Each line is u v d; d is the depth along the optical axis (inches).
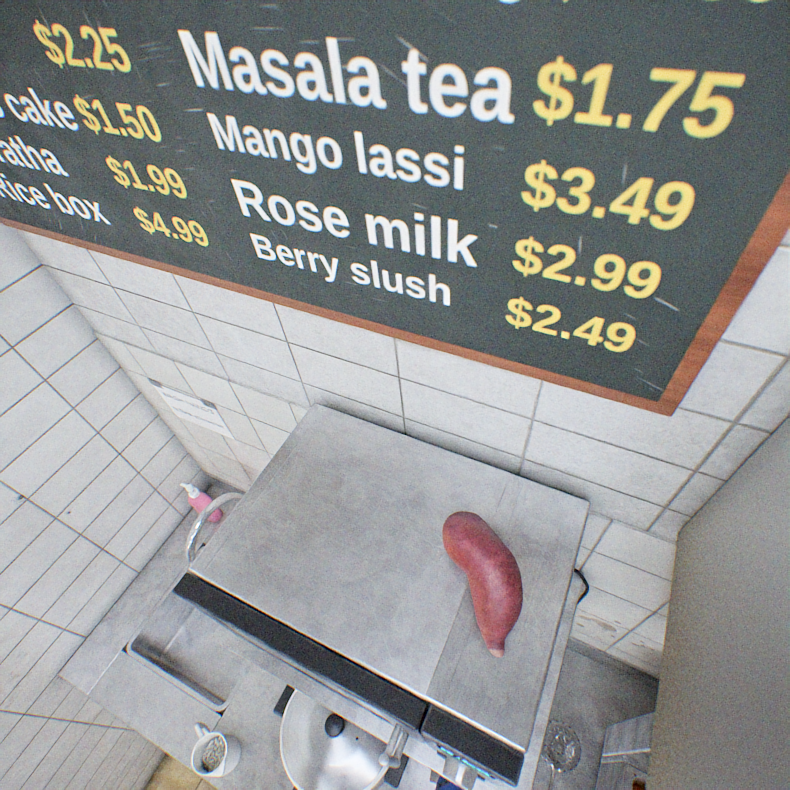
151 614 53.58
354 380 29.52
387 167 16.70
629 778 36.45
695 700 17.48
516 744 19.85
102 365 44.11
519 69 12.79
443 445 30.63
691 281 15.00
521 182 15.03
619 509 27.33
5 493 39.61
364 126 15.94
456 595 23.82
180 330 34.93
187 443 55.36
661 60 11.39
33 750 50.34
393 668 21.89
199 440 52.41
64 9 17.72
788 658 12.95
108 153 22.65
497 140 14.40
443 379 25.52
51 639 48.17
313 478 28.63
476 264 18.10
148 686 48.93
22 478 40.53
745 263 13.94
